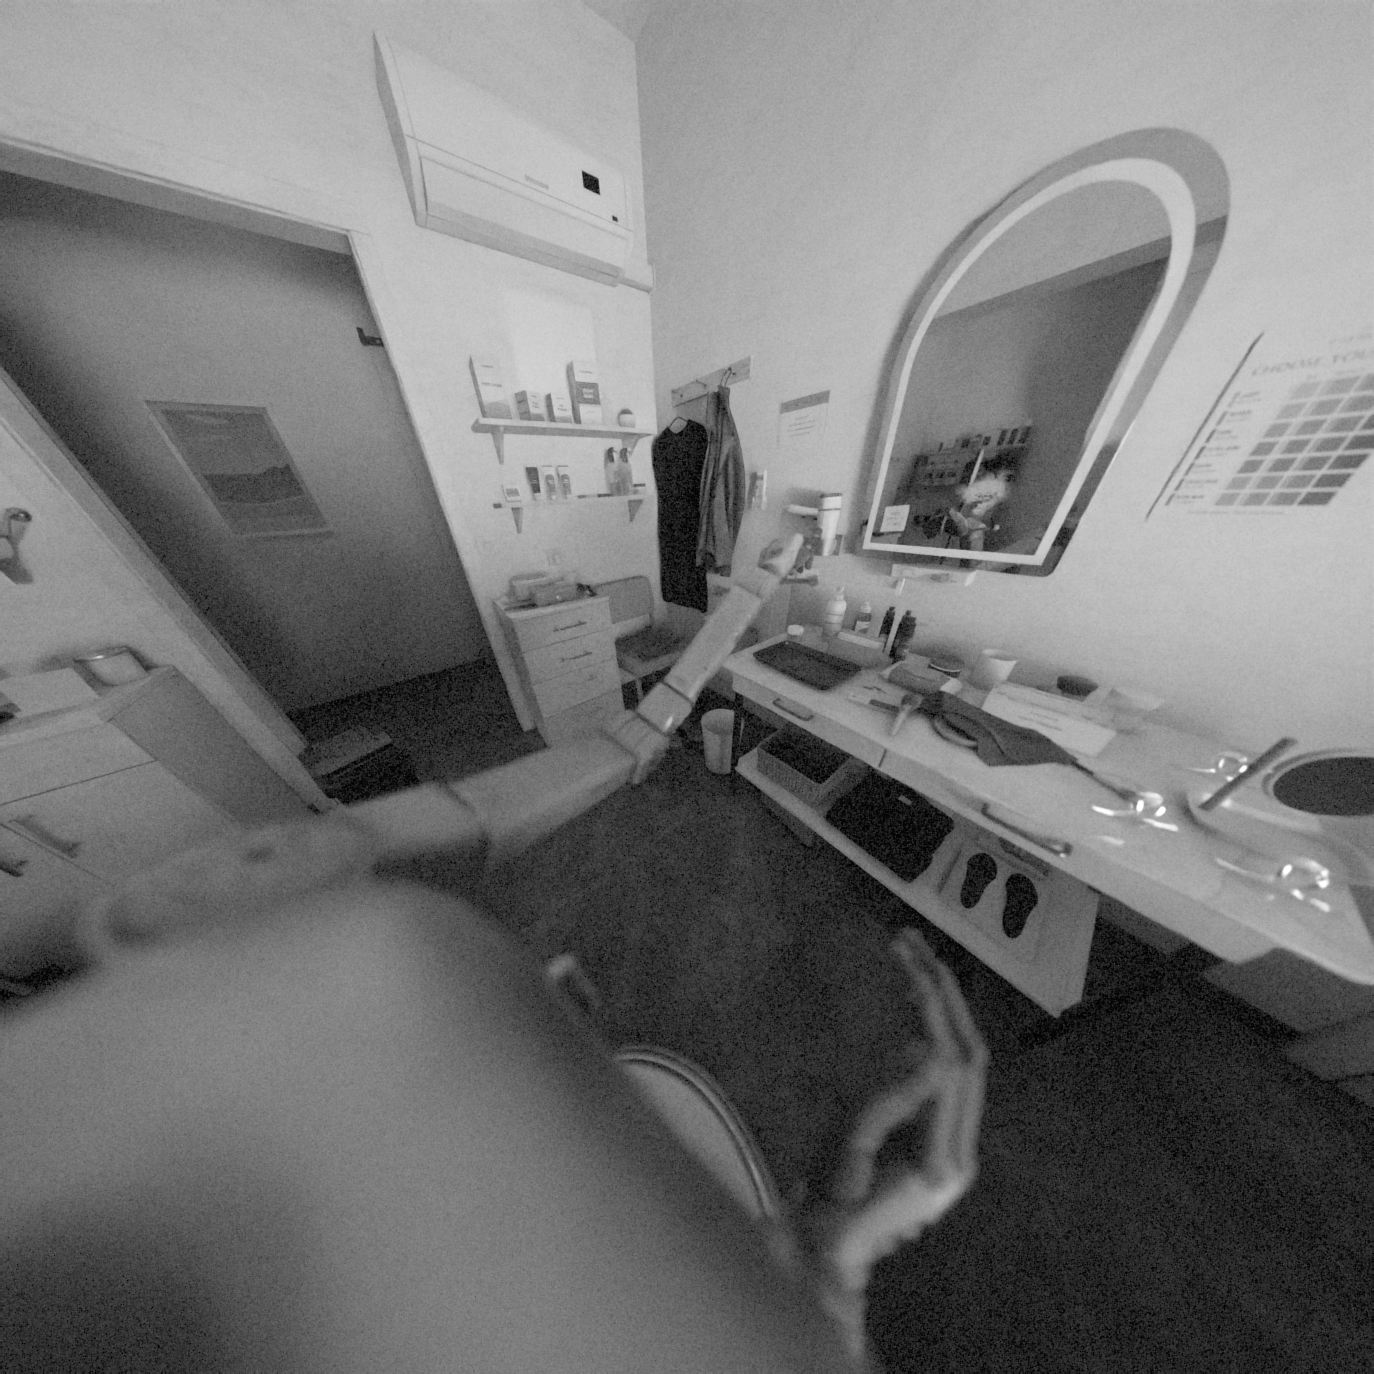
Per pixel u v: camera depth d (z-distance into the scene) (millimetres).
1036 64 618
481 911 1168
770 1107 754
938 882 994
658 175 1318
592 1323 58
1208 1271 556
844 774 1364
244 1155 65
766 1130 725
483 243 1176
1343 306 490
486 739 2048
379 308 1099
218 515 1788
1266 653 639
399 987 102
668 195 1315
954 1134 217
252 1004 88
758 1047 842
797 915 1111
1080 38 576
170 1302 54
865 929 1062
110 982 93
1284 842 502
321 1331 51
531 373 1424
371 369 1926
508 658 1849
